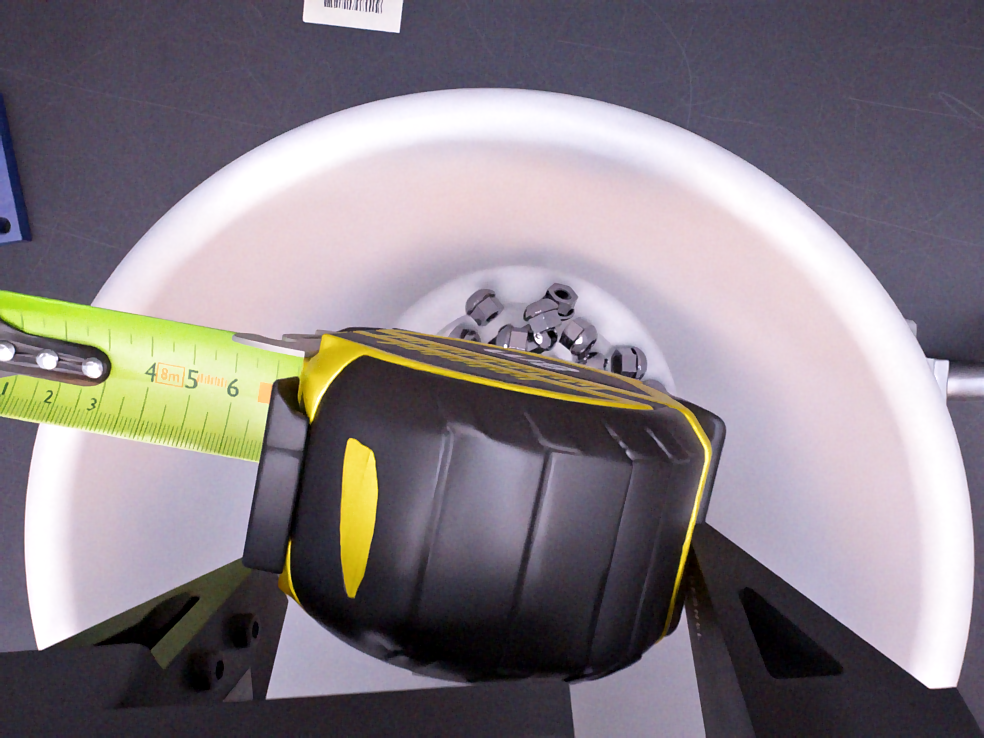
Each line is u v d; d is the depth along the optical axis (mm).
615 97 463
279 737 81
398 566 103
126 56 480
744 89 458
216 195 206
